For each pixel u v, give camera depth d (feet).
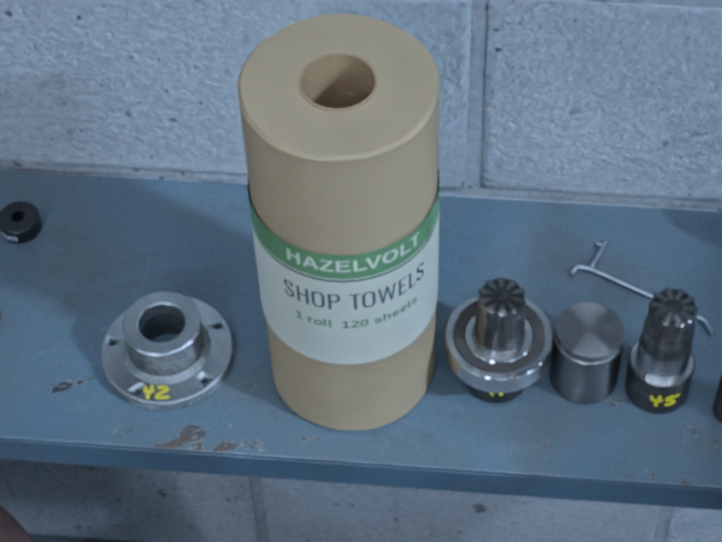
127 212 3.956
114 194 3.993
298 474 3.571
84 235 3.915
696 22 3.461
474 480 3.519
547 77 3.636
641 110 3.691
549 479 3.486
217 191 3.991
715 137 3.737
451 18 3.520
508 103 3.716
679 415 3.559
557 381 3.567
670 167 3.835
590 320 3.497
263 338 3.714
